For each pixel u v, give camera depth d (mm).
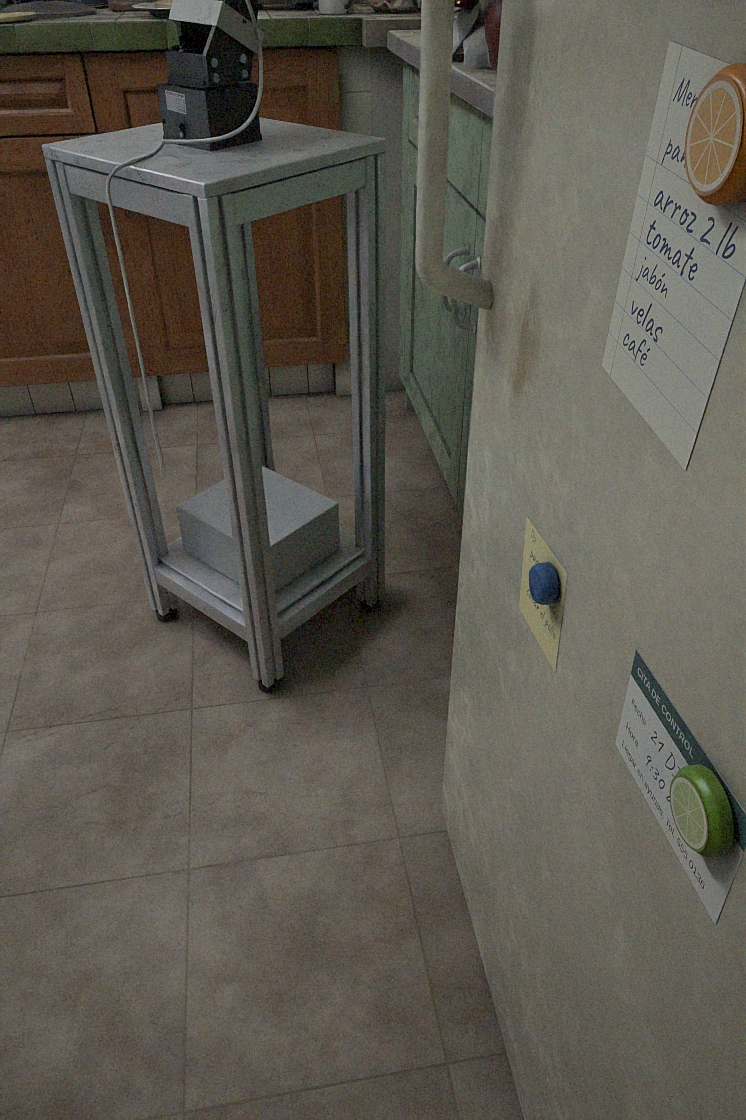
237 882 1130
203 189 894
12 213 1861
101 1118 906
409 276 1904
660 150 368
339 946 1058
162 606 1522
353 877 1135
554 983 672
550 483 557
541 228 524
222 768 1283
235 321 1006
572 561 532
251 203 951
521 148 545
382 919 1086
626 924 505
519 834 732
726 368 336
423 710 1376
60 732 1342
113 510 1855
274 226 1972
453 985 1018
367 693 1407
